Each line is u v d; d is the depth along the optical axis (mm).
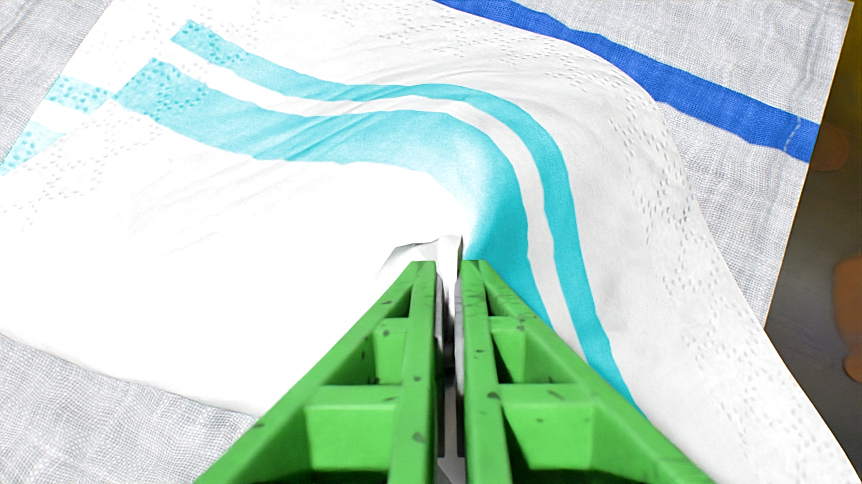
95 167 152
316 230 112
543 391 63
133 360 120
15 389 146
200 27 176
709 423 146
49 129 165
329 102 150
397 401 62
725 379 150
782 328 159
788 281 163
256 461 55
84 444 143
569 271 125
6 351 148
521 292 116
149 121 161
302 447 63
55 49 174
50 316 131
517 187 110
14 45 174
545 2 187
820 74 183
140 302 123
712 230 166
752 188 170
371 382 78
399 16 178
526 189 111
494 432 57
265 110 157
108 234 136
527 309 81
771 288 161
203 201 136
